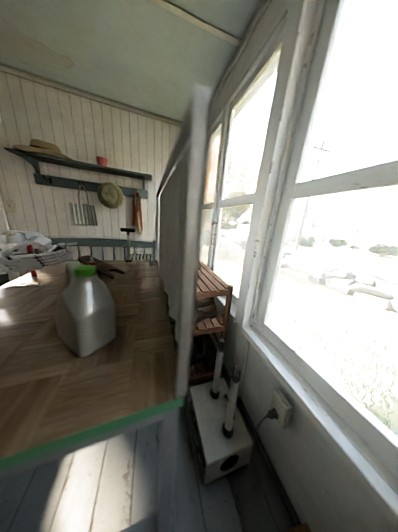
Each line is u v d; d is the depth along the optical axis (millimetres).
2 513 666
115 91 1523
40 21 1040
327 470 568
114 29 1033
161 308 759
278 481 761
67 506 686
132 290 917
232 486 761
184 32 1010
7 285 879
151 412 377
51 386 405
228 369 1223
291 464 704
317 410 555
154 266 1384
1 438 316
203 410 899
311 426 614
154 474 774
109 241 1932
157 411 383
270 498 741
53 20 1026
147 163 1883
